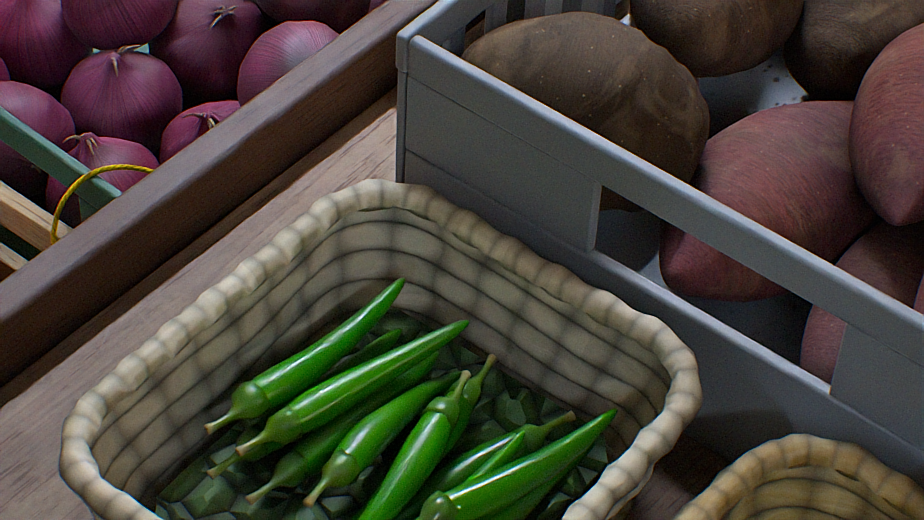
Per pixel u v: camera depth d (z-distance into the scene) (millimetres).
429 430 814
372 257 891
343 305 895
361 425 816
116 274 914
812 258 780
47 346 901
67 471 775
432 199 866
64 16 1226
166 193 918
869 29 932
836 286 775
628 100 846
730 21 910
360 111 1003
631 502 850
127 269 919
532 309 864
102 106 1200
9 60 1247
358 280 892
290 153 974
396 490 800
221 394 850
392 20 995
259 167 960
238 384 857
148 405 820
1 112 1101
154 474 834
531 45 852
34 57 1242
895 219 840
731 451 866
